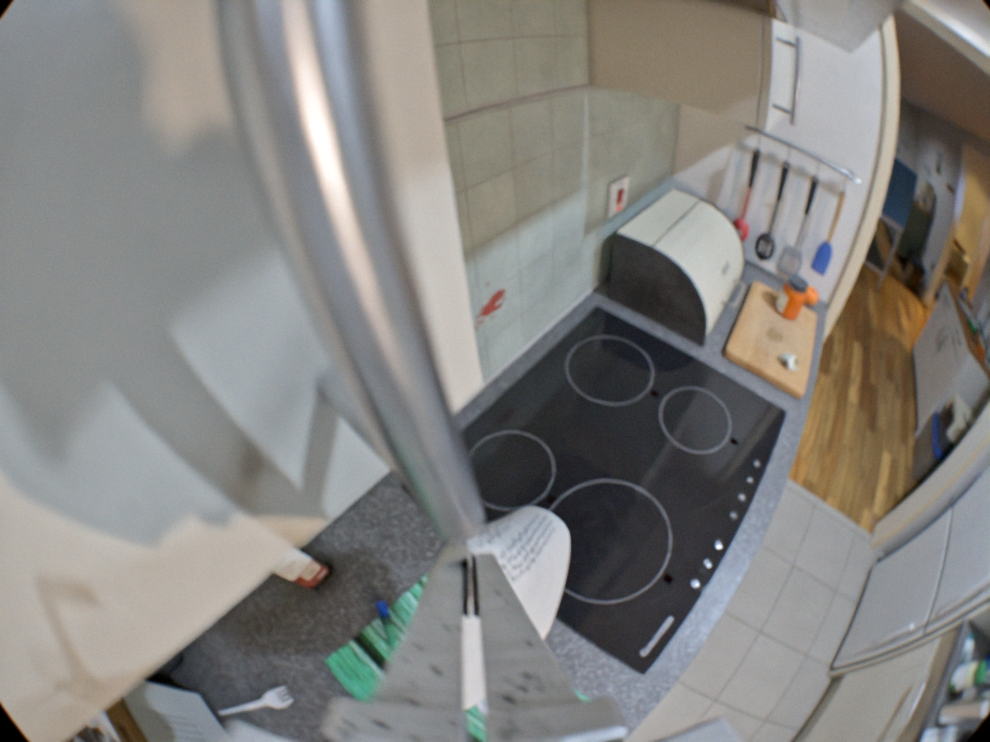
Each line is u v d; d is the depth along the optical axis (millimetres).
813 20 158
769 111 396
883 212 1831
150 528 58
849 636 764
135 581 55
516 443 699
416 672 61
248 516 84
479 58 401
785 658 881
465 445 704
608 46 497
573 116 595
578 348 839
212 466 70
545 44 457
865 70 364
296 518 99
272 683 398
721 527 547
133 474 52
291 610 501
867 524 1150
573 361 816
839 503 1280
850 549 1107
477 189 530
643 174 904
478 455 689
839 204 667
